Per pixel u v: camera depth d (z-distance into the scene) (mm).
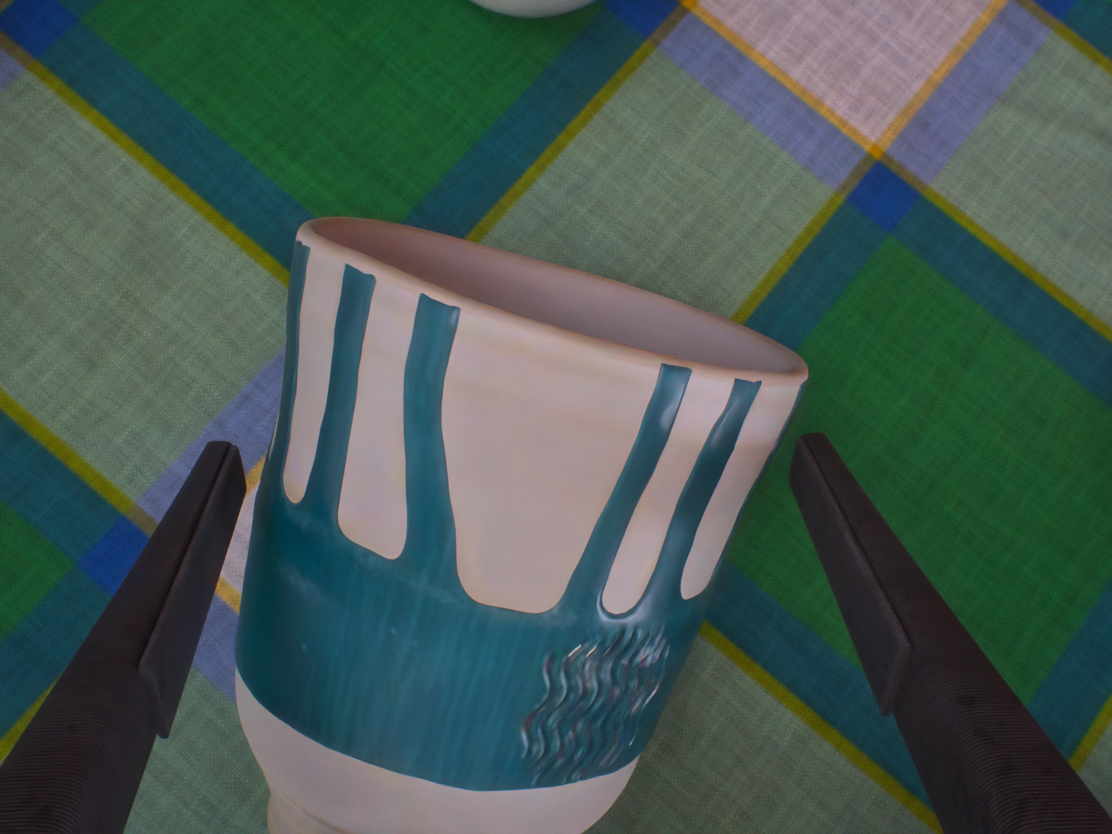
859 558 117
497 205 218
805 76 231
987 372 221
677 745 199
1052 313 225
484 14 227
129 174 212
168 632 107
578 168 222
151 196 211
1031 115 235
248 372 206
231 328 207
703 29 231
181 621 111
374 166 217
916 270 224
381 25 224
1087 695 208
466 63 224
